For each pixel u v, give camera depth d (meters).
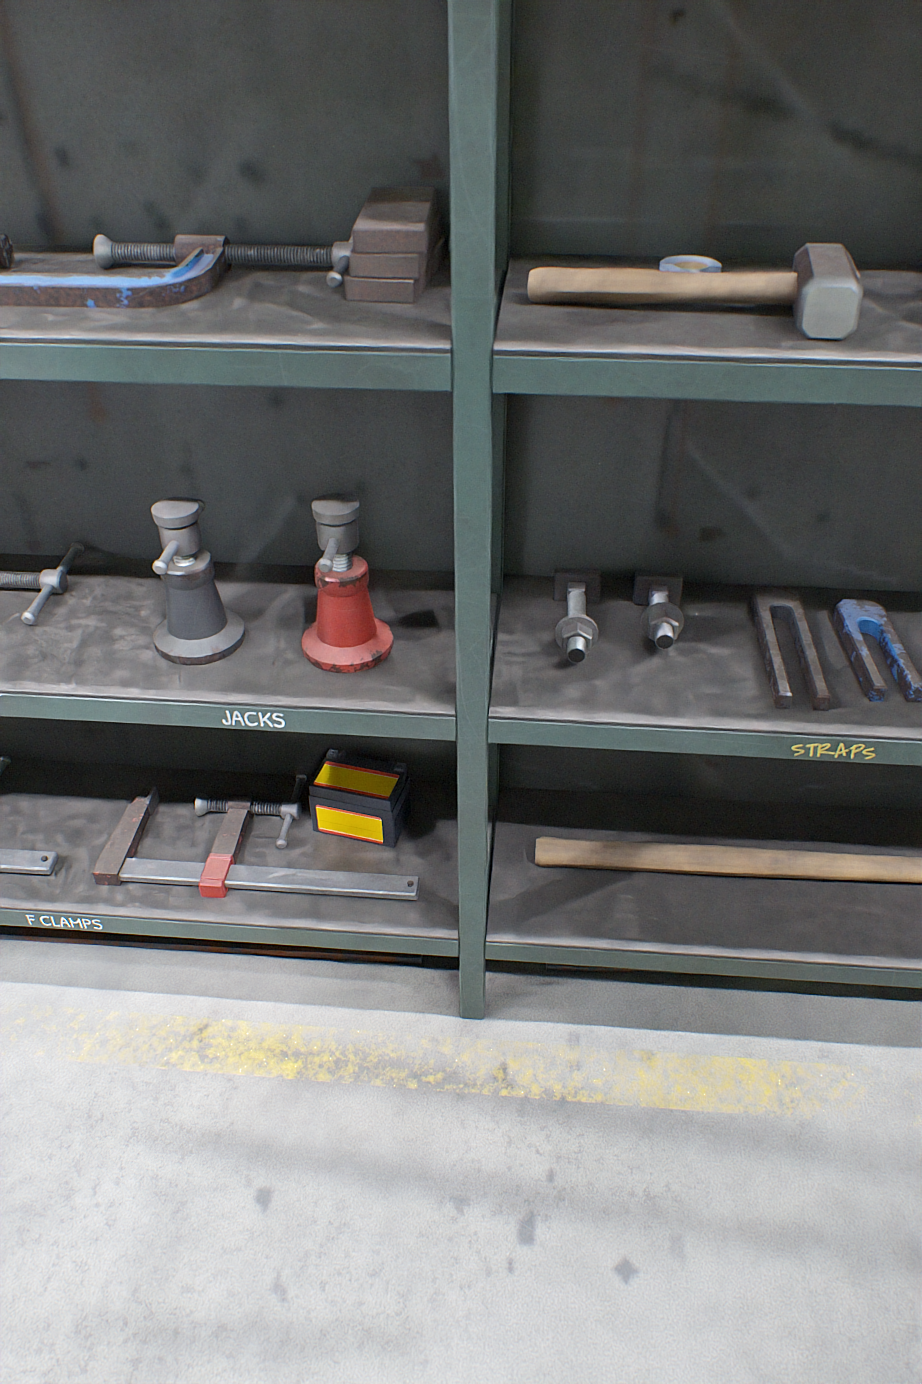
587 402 1.086
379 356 0.803
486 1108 1.222
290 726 1.043
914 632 1.120
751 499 1.137
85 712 1.056
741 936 1.222
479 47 0.672
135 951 1.405
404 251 0.852
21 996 1.348
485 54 0.674
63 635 1.122
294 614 1.153
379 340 0.805
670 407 1.081
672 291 0.840
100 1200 1.137
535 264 0.967
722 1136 1.193
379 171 0.967
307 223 1.001
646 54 0.892
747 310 0.860
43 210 1.015
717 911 1.252
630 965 1.225
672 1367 1.006
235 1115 1.216
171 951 1.405
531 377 0.803
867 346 0.792
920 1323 1.035
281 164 0.971
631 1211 1.126
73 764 1.467
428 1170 1.163
